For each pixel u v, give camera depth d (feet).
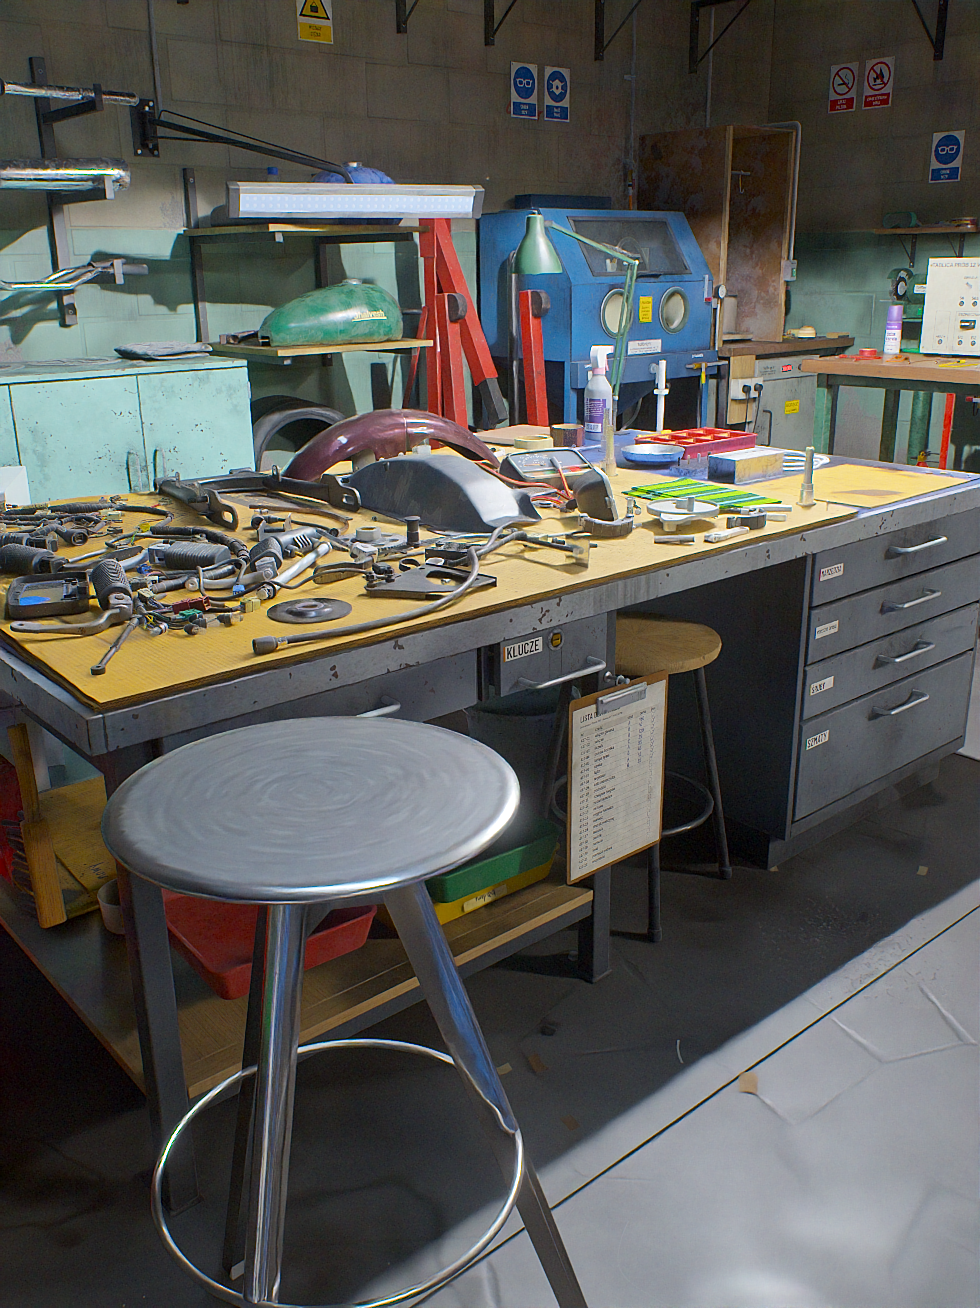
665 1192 5.029
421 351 15.783
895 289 17.378
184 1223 4.901
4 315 12.184
